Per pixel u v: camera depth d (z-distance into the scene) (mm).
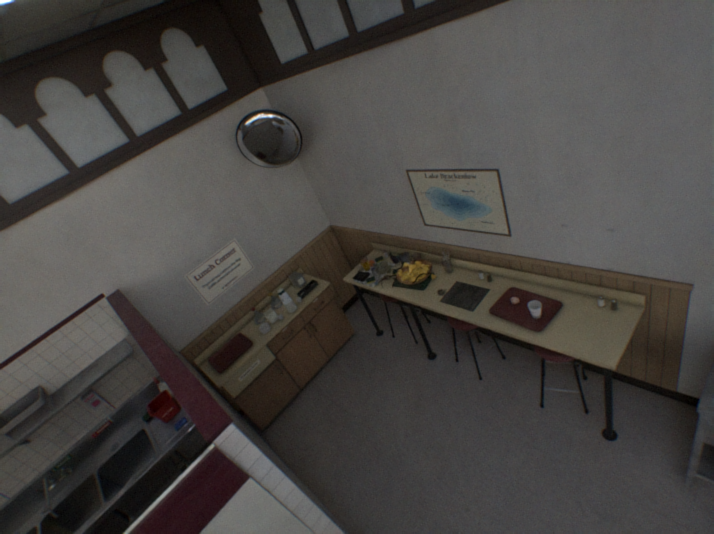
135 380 3487
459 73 2280
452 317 3354
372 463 3291
